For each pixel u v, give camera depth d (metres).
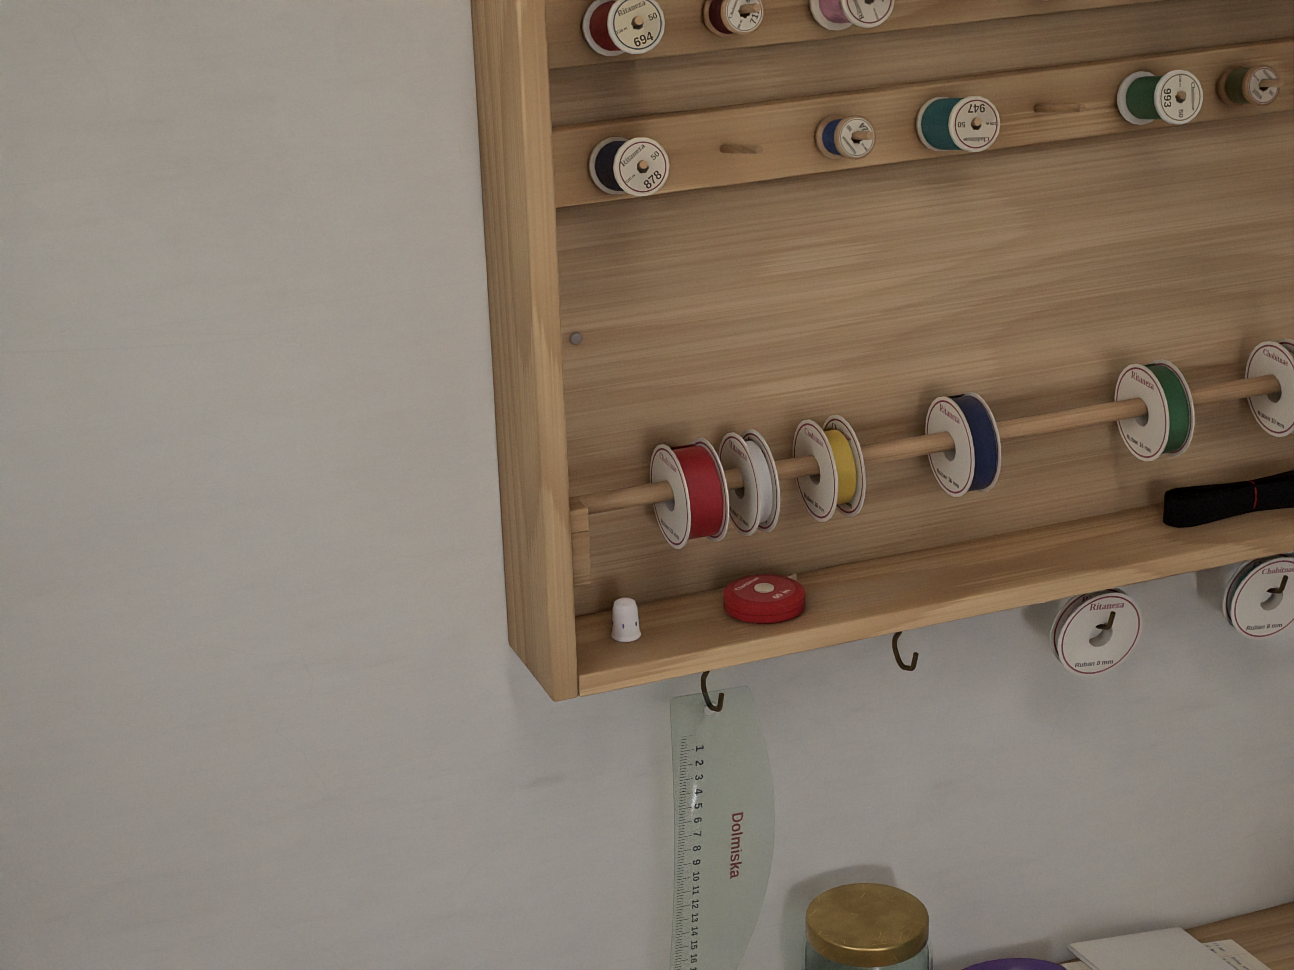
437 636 1.417
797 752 1.543
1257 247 1.528
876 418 1.468
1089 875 1.673
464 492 1.390
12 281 1.250
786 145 1.367
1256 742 1.687
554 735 1.471
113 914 1.402
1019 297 1.475
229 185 1.275
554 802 1.488
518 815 1.482
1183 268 1.513
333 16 1.263
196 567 1.345
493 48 1.260
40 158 1.233
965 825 1.616
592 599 1.439
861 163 1.388
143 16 1.227
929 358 1.467
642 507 1.429
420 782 1.448
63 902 1.388
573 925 1.526
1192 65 1.448
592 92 1.325
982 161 1.432
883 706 1.556
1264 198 1.517
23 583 1.310
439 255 1.333
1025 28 1.411
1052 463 1.529
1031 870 1.652
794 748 1.541
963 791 1.605
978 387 1.487
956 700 1.576
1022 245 1.463
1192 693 1.649
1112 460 1.545
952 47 1.397
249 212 1.284
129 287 1.274
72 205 1.248
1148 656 1.623
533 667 1.389
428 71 1.293
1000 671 1.581
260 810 1.414
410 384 1.354
